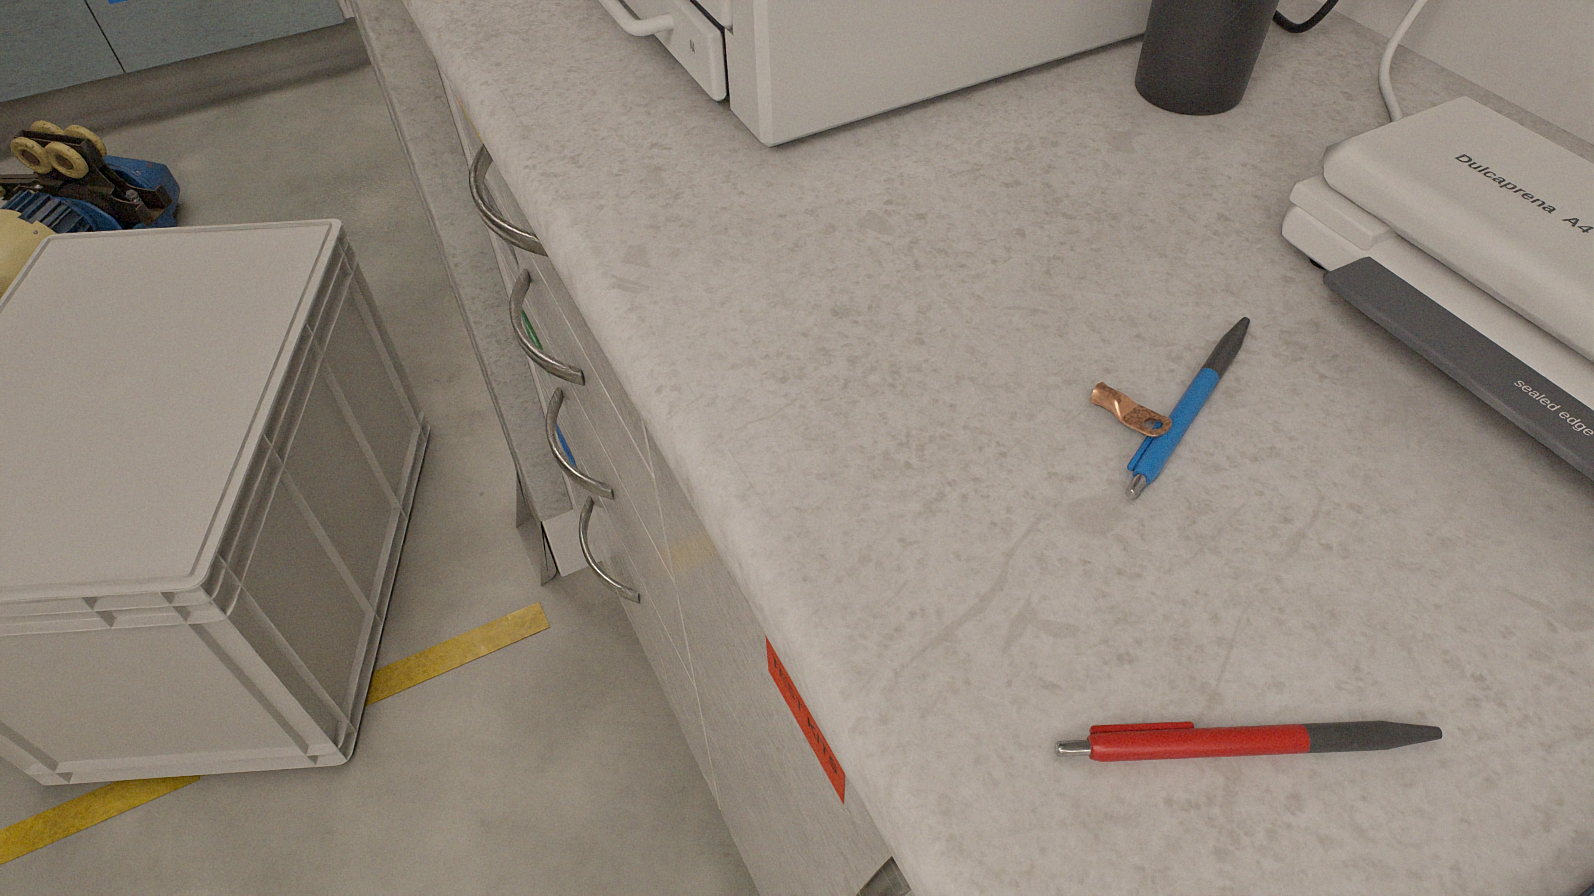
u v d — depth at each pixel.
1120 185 0.601
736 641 0.616
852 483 0.454
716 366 0.506
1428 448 0.461
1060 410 0.481
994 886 0.338
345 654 1.324
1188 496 0.446
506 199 0.844
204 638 1.052
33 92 2.172
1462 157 0.489
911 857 0.353
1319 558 0.423
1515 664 0.389
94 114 2.324
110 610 1.018
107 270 1.306
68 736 1.211
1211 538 0.430
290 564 1.188
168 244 1.340
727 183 0.611
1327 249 0.522
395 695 1.363
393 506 1.516
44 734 1.204
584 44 0.729
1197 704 0.380
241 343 1.209
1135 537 0.432
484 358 1.146
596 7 0.767
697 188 0.608
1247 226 0.573
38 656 1.074
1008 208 0.589
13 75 2.135
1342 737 0.361
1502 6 0.638
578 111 0.669
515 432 1.244
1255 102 0.660
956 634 0.402
